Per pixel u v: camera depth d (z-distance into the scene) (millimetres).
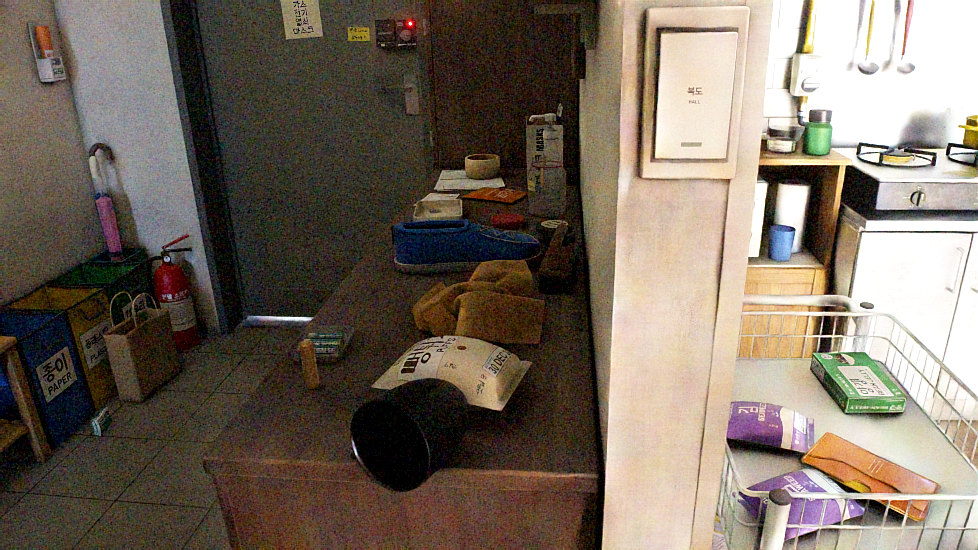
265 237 2861
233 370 2569
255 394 757
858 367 973
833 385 947
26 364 1978
